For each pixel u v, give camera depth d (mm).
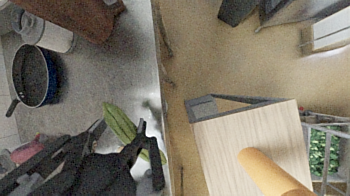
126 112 222
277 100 288
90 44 227
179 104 1232
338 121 665
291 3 614
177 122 1260
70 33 223
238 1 751
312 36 806
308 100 925
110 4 206
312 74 898
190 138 1242
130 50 205
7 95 339
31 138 328
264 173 209
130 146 93
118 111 135
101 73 227
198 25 1095
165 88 1253
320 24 748
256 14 958
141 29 196
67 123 272
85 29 168
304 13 715
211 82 1125
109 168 69
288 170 276
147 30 193
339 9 680
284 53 936
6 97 336
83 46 233
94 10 155
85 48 232
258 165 230
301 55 904
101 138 247
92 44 226
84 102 248
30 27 167
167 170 213
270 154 284
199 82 1154
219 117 309
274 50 954
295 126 263
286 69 946
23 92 287
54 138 294
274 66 968
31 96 286
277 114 271
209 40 1085
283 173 191
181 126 1253
